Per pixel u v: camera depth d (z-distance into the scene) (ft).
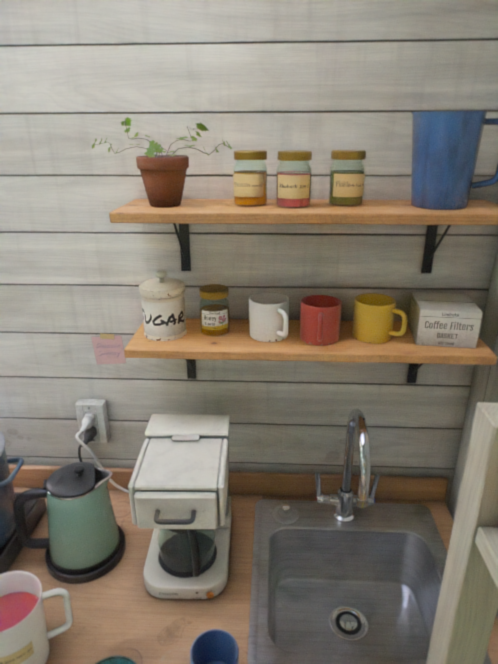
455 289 3.757
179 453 3.439
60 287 3.904
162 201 3.163
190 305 3.904
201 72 3.280
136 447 4.443
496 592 1.551
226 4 3.128
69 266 3.834
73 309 3.969
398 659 3.088
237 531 4.080
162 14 3.167
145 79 3.313
